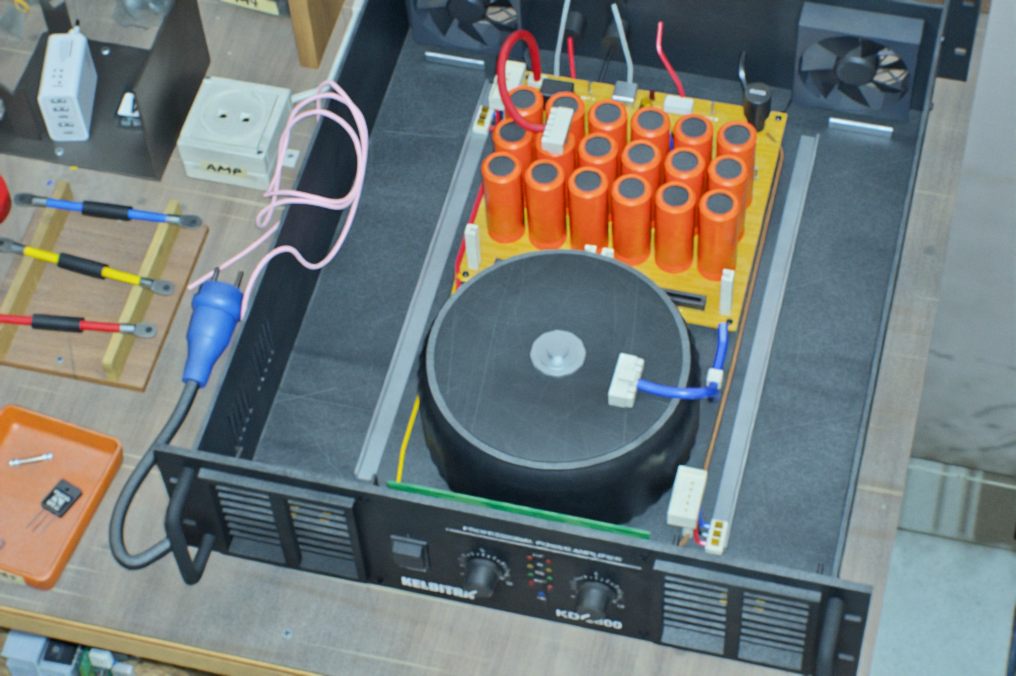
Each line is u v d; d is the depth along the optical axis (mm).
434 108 1946
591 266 1716
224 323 1806
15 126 1946
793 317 1809
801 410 1760
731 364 1780
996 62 2076
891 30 1823
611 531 1598
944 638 2520
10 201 1916
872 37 1821
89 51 1957
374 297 1839
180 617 1696
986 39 2054
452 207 1884
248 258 1878
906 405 1769
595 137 1805
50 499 1747
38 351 1826
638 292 1700
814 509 1711
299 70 1990
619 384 1641
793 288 1824
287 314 1781
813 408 1760
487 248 1848
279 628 1687
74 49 1931
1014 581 2555
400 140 1928
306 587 1705
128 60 2001
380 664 1667
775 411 1761
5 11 2045
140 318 1831
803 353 1789
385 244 1868
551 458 1624
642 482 1658
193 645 1682
